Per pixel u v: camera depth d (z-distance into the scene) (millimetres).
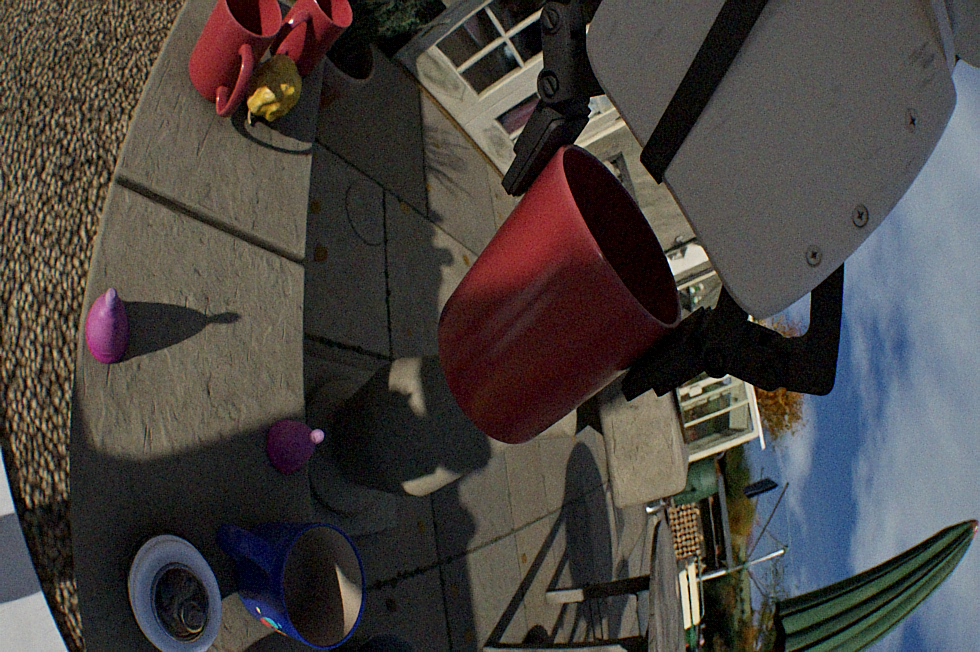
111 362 196
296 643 279
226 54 288
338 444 787
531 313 146
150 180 253
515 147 162
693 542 6389
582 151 166
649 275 182
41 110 302
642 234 184
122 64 497
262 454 315
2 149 214
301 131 453
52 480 292
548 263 137
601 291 127
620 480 394
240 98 305
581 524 2545
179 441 243
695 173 97
